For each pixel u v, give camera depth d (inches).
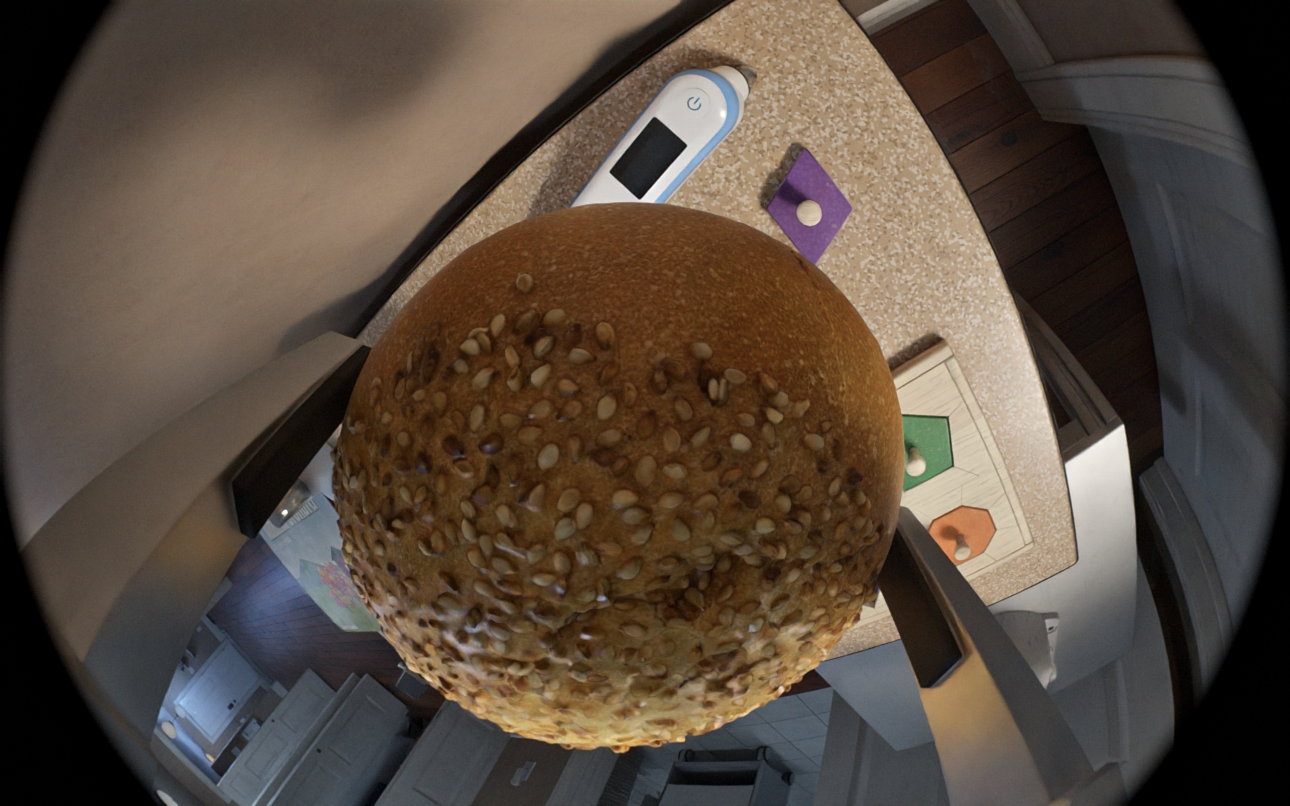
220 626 230.66
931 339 11.29
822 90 9.75
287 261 9.45
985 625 2.04
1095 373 33.58
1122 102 14.44
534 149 12.28
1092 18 12.50
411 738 113.17
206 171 4.64
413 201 12.54
